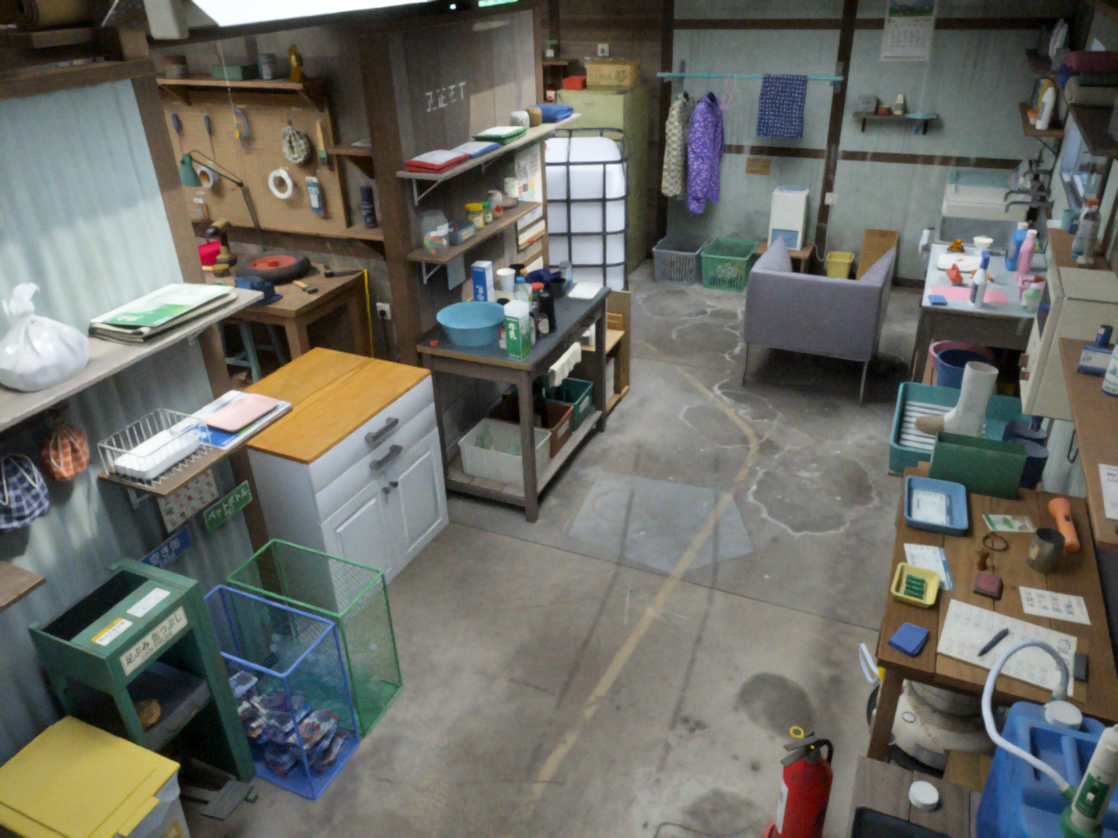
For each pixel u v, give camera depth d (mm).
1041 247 4489
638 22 6166
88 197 2110
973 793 1998
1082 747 1643
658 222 6805
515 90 4056
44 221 2018
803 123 5671
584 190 5101
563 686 2972
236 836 2507
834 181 6104
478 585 3461
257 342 4711
